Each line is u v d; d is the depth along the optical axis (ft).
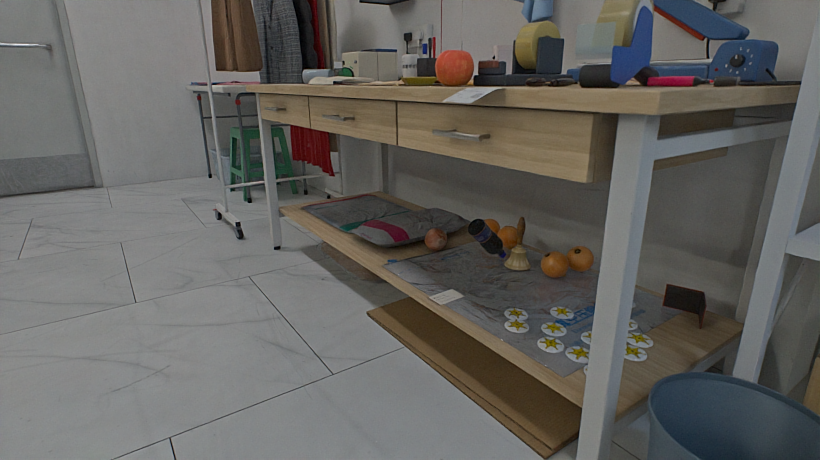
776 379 3.774
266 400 3.793
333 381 4.016
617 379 2.478
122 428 3.492
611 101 2.028
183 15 11.581
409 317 4.972
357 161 9.176
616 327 2.332
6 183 10.564
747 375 2.677
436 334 4.640
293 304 5.403
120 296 5.641
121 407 3.717
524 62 3.382
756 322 2.590
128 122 11.471
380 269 4.713
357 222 6.130
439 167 7.003
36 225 8.473
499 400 3.677
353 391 3.885
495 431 3.431
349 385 3.962
